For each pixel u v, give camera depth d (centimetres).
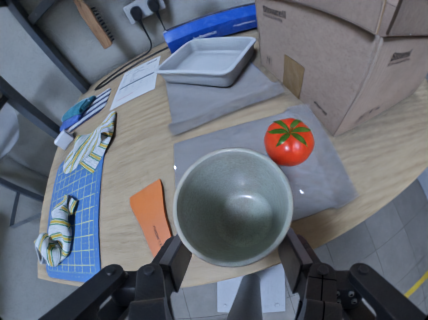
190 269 15.5
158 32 49.4
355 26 7.8
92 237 20.1
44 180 90.6
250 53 28.8
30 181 76.9
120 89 41.4
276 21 17.4
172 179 21.7
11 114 44.4
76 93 56.6
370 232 69.1
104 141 30.1
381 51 7.2
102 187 24.7
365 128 17.3
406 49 7.0
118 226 20.3
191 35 37.4
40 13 22.1
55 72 44.1
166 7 42.0
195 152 22.9
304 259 5.9
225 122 24.1
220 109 25.7
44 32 29.6
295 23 14.5
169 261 6.7
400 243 55.9
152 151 25.2
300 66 18.3
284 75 23.3
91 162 28.2
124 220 20.5
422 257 42.1
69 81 50.6
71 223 22.5
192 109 27.5
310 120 20.5
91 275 16.9
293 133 15.3
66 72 43.3
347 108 13.8
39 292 47.4
